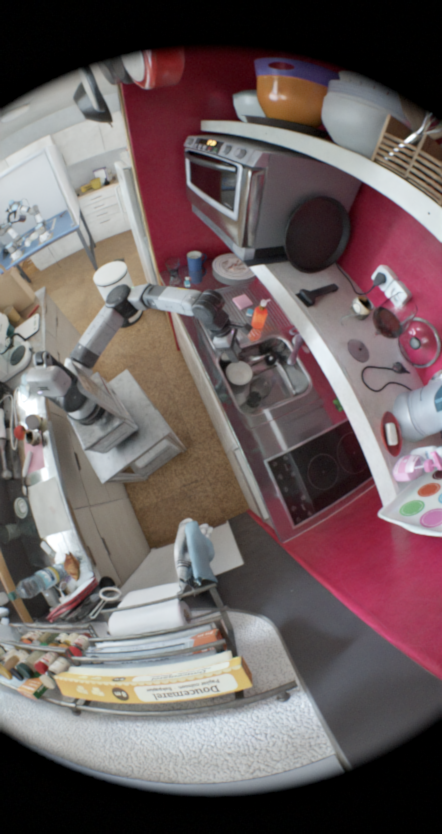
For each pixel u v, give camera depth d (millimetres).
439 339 400
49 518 745
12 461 803
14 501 755
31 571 658
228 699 164
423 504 351
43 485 780
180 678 174
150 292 591
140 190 571
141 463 1454
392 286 458
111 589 578
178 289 569
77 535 739
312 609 334
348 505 770
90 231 2230
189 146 375
